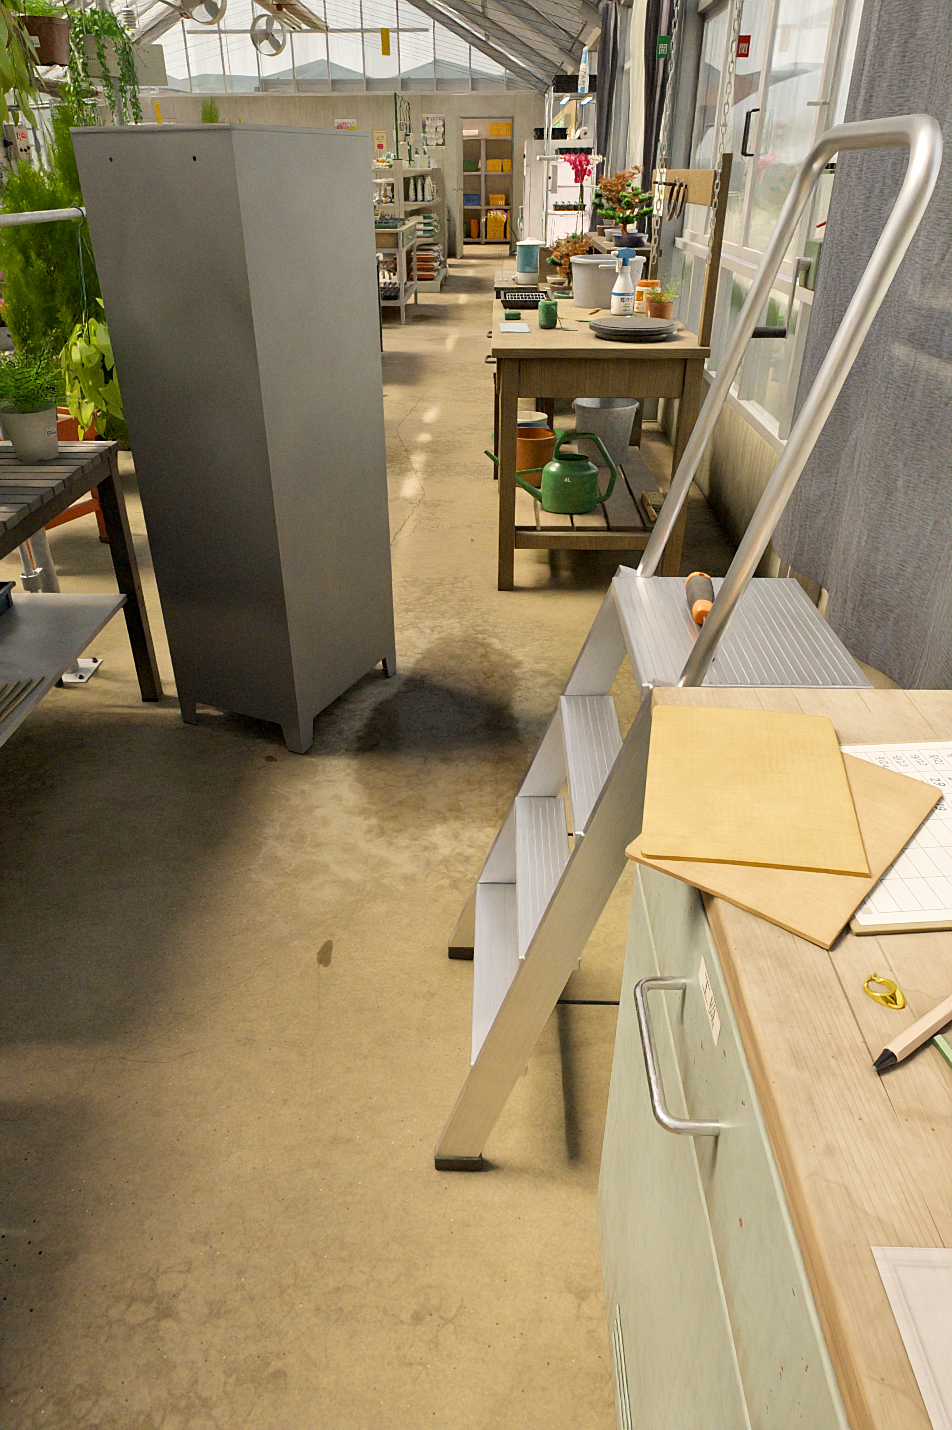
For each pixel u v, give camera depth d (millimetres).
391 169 10298
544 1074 1476
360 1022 1568
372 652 2503
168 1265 1221
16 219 2245
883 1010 517
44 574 2492
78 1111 1422
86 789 2162
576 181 5142
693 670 955
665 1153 751
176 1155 1358
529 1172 1332
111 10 2697
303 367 1947
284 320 1856
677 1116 705
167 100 14687
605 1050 1516
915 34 1647
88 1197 1303
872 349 1863
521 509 3254
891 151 1740
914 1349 367
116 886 1869
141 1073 1481
